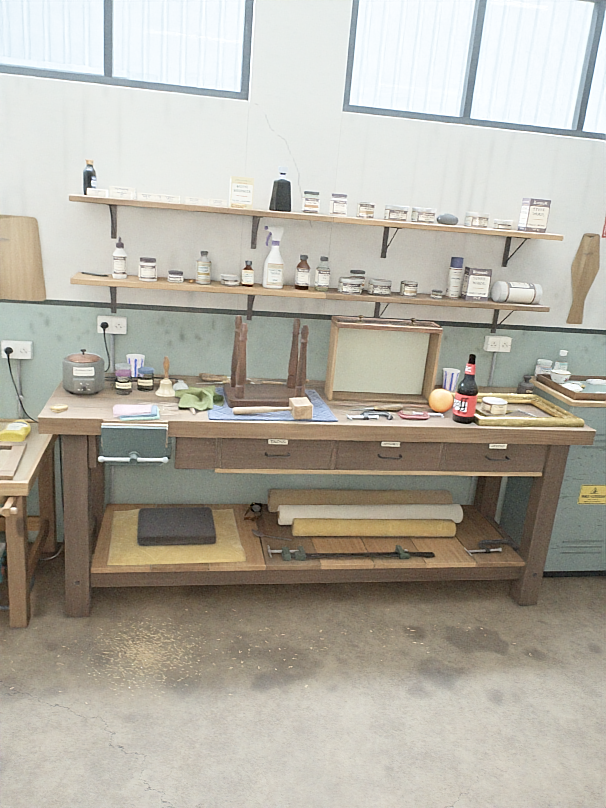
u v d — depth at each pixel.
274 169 2.891
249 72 2.784
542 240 3.184
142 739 2.119
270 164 2.882
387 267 3.100
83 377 2.642
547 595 3.135
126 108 2.727
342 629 2.755
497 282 3.068
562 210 3.156
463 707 2.375
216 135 2.812
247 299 3.038
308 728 2.221
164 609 2.786
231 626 2.713
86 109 2.704
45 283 2.876
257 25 2.715
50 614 2.691
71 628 2.618
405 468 2.747
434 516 3.223
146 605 2.803
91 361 2.655
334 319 2.837
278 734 2.185
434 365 2.893
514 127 3.030
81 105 2.697
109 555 2.731
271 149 2.864
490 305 3.004
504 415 2.845
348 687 2.426
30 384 2.991
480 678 2.532
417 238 3.083
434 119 2.962
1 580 2.854
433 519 3.129
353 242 3.040
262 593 2.958
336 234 3.017
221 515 3.105
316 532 3.004
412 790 2.017
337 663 2.548
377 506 3.190
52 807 1.864
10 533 2.474
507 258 3.175
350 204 2.987
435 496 3.341
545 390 3.182
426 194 3.029
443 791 2.023
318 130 2.873
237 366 2.625
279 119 2.834
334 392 2.966
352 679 2.468
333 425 2.575
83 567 2.624
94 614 2.715
